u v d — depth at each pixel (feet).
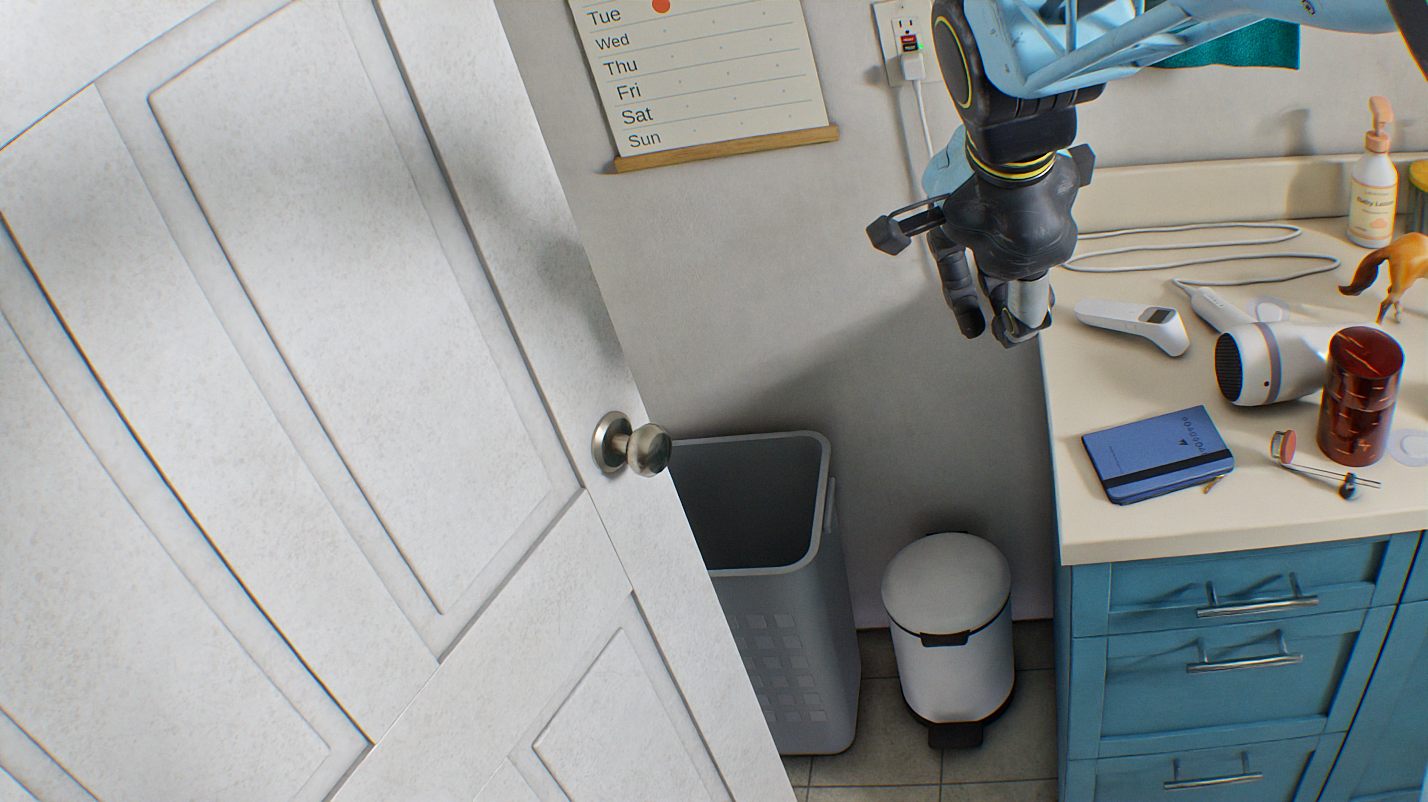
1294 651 3.473
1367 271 3.253
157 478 2.225
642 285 5.004
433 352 2.877
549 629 3.501
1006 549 5.798
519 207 3.033
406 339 2.785
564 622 3.562
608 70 4.243
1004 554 5.829
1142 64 1.496
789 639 5.074
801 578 4.761
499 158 2.926
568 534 3.500
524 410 3.259
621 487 3.696
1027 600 6.064
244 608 2.491
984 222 2.158
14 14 1.658
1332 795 4.098
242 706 2.496
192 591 2.329
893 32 3.924
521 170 3.009
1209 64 3.438
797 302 4.920
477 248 2.948
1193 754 3.973
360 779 2.873
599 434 3.509
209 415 2.294
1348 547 3.074
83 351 1.984
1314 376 3.118
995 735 5.673
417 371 2.840
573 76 4.309
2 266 1.800
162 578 2.250
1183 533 3.023
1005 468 5.391
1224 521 2.996
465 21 2.704
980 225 2.166
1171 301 3.839
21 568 1.923
